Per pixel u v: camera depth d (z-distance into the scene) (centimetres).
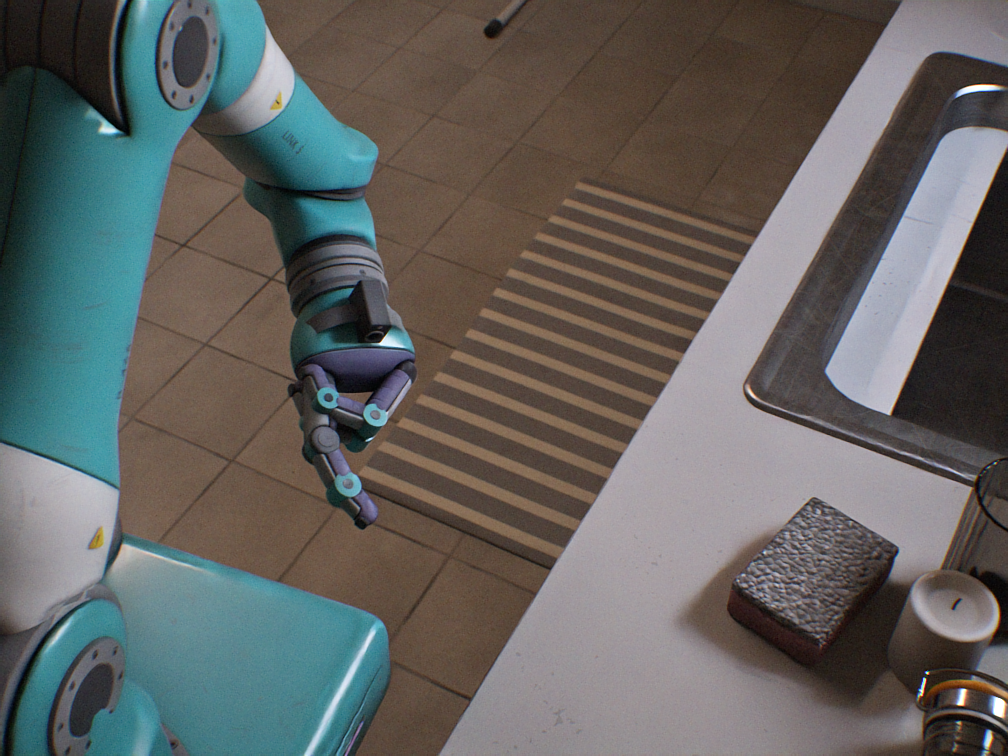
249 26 63.2
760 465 88.8
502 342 228.1
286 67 69.5
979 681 77.3
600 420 215.5
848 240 105.4
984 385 125.6
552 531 199.1
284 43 296.5
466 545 197.8
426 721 176.9
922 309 106.1
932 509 86.4
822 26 304.8
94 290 55.9
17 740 56.7
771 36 301.4
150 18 53.5
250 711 77.9
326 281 76.6
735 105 281.5
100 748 62.6
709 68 291.6
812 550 80.0
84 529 57.5
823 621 76.4
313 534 198.9
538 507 202.4
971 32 128.6
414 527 200.1
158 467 207.9
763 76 289.6
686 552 83.6
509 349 226.9
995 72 123.2
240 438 212.4
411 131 273.1
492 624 188.0
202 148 267.9
